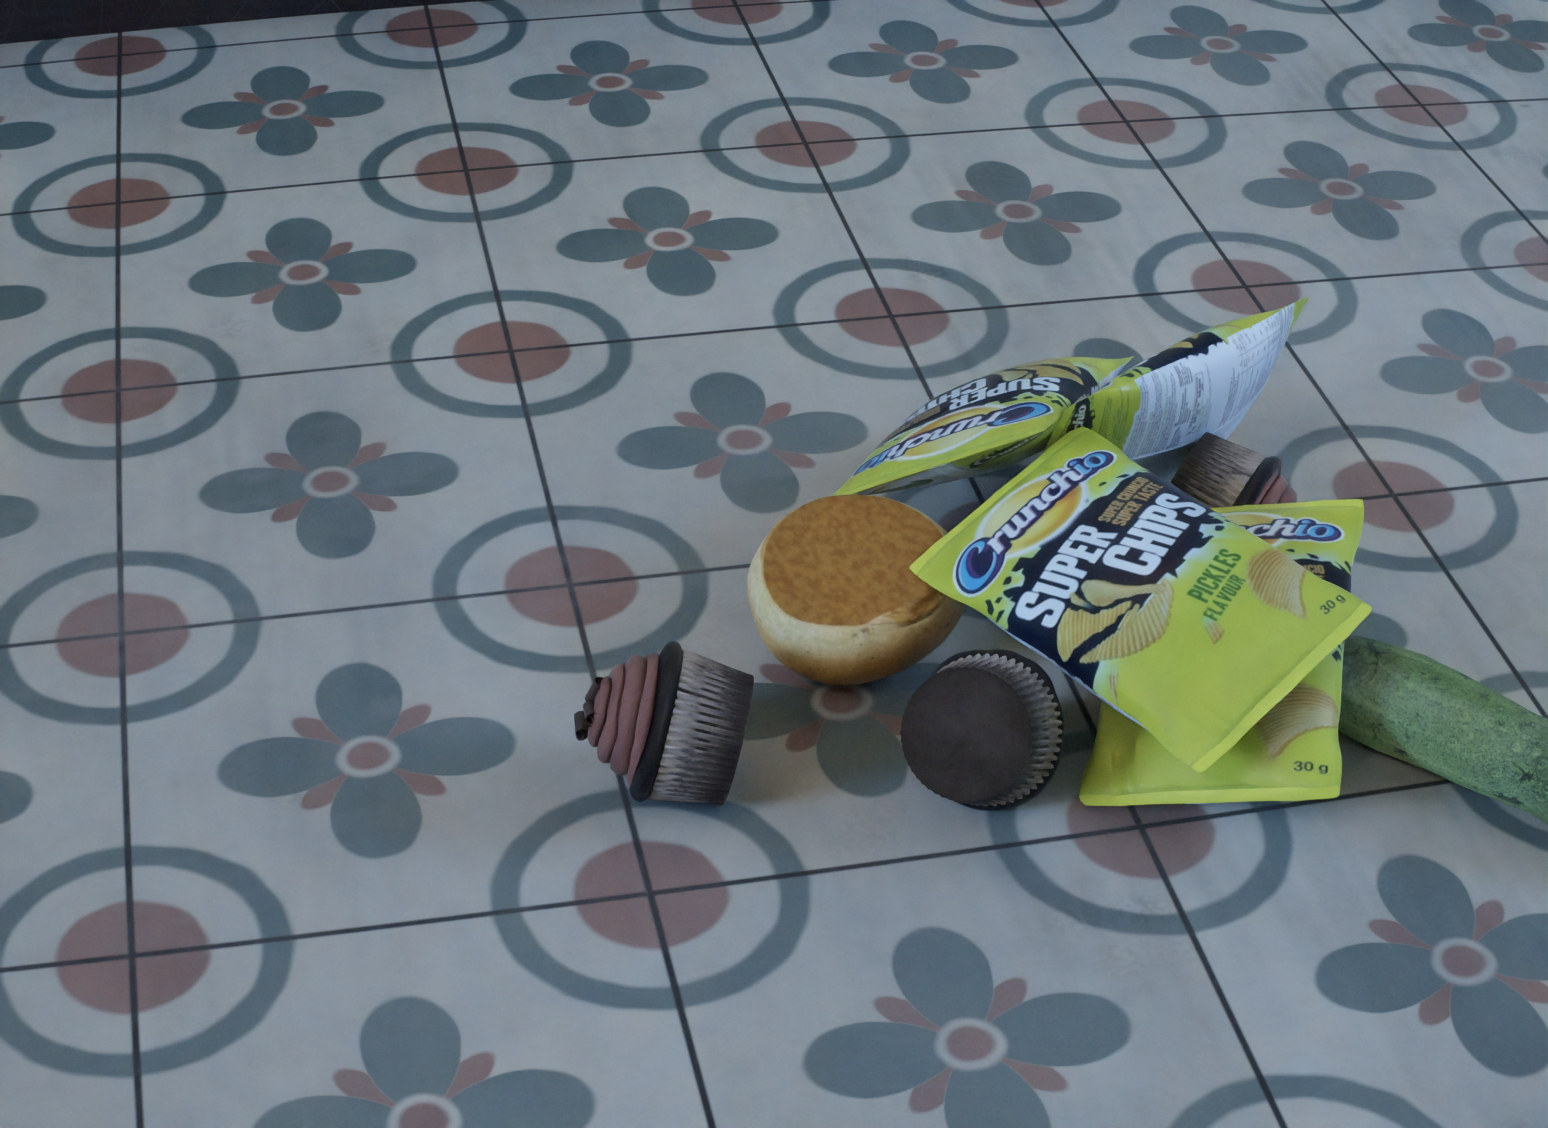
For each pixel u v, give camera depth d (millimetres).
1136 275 1352
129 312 1291
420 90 1506
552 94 1505
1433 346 1305
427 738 1030
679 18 1598
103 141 1446
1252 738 990
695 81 1525
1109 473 1047
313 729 1032
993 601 1016
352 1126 862
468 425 1215
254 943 932
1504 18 1657
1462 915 963
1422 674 1012
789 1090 884
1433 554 1156
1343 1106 883
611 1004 915
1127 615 987
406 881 962
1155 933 952
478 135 1460
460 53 1549
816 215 1393
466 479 1179
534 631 1089
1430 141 1500
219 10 1574
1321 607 991
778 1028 908
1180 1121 876
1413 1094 888
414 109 1485
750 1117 873
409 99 1496
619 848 982
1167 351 1109
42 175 1411
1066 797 1014
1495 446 1231
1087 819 1003
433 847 978
